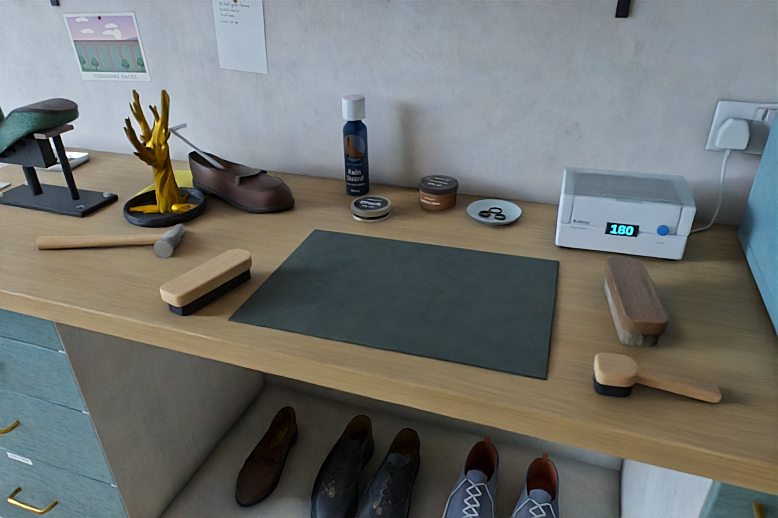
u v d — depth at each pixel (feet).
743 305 2.654
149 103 4.445
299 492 4.407
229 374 4.867
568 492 4.366
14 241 3.364
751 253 2.909
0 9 4.500
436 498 4.339
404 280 2.883
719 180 3.310
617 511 4.214
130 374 3.716
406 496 4.122
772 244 2.626
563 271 2.953
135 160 4.608
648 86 3.201
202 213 3.671
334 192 3.944
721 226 3.380
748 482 1.909
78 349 3.277
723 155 3.240
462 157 3.780
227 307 2.712
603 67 3.233
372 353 2.390
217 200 3.855
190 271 2.758
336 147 4.067
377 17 3.530
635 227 2.965
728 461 1.896
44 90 4.750
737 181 3.280
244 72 4.030
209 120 4.329
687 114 3.202
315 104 3.961
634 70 3.187
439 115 3.695
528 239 3.275
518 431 2.150
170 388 4.133
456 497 4.035
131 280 2.947
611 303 2.626
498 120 3.580
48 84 4.704
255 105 4.128
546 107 3.444
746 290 2.766
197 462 4.611
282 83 3.970
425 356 2.356
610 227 3.004
